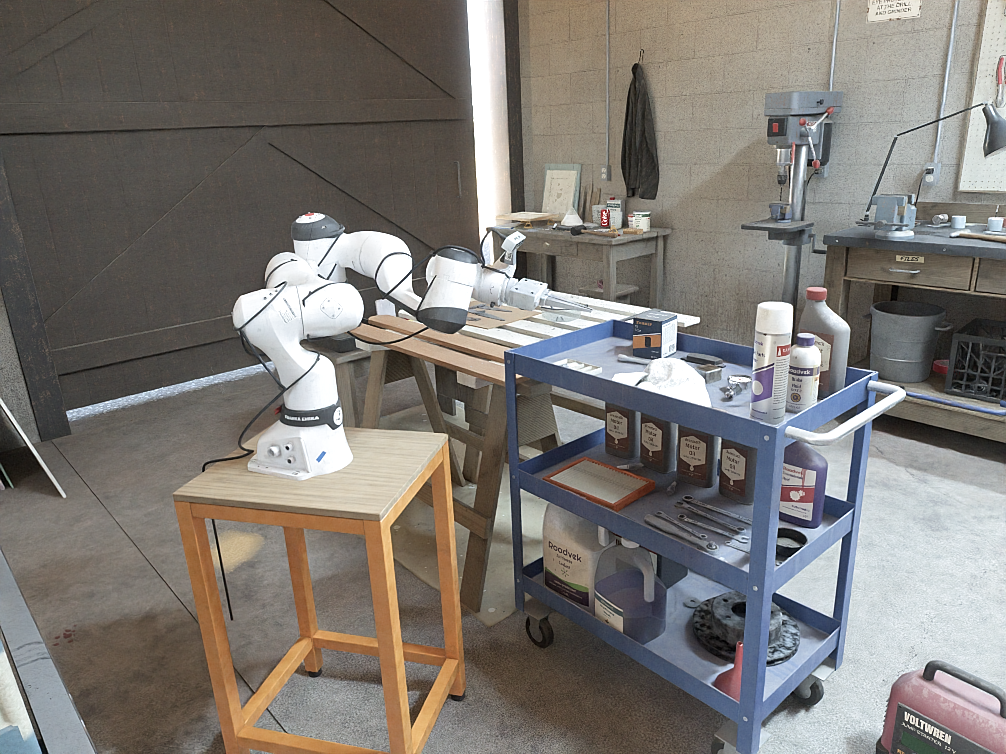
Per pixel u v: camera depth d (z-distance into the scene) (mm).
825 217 4034
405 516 2877
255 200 4568
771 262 4337
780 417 1416
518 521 1983
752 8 4056
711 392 1649
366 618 2284
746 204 4366
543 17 5180
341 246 1747
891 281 3209
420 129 5244
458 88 5384
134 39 3953
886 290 3771
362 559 2602
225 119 4312
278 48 4466
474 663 2070
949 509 2752
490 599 2346
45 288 3923
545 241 4899
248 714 1739
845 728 1795
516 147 5444
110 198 4037
